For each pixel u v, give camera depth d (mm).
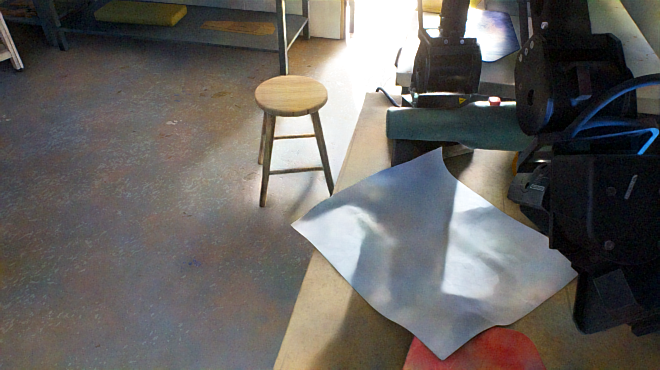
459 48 717
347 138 2501
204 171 2280
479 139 727
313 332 579
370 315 598
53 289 1748
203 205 2099
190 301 1713
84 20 3258
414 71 815
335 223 720
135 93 2837
